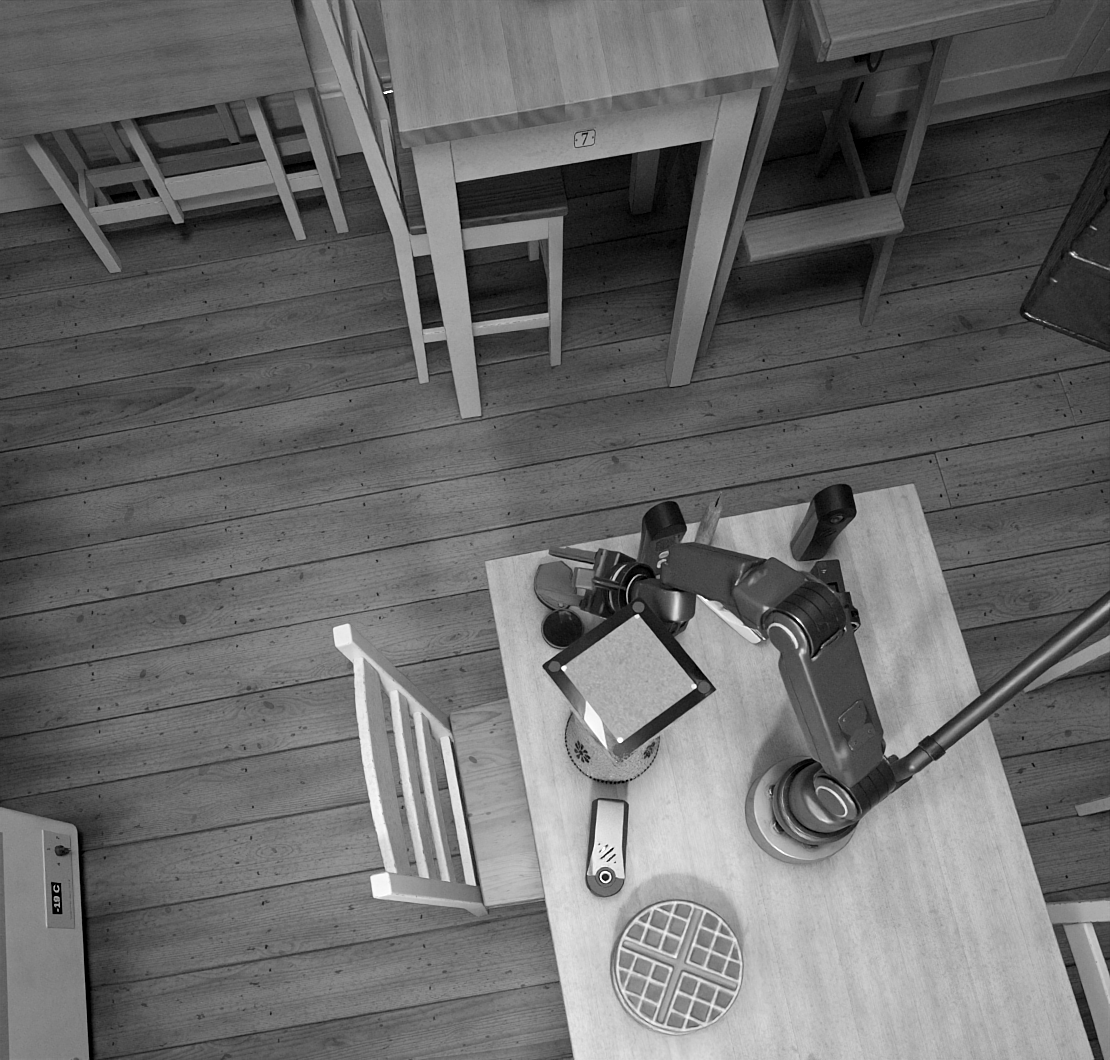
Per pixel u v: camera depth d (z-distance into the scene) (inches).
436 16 51.52
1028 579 73.27
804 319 79.85
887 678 41.34
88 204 79.64
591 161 84.81
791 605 26.03
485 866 51.86
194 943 69.53
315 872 70.39
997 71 77.95
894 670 41.42
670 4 50.94
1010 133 83.27
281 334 81.97
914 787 40.13
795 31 55.02
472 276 82.46
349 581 75.94
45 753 73.65
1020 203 81.54
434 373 80.36
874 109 79.29
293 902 69.93
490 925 68.85
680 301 69.03
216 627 75.57
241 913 69.91
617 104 50.27
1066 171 82.04
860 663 27.76
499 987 67.77
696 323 70.51
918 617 41.95
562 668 31.91
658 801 40.51
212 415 80.37
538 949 68.26
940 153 83.15
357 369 80.72
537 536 76.12
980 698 32.88
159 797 72.34
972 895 38.93
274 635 75.14
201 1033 67.95
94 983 69.18
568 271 82.11
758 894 39.37
